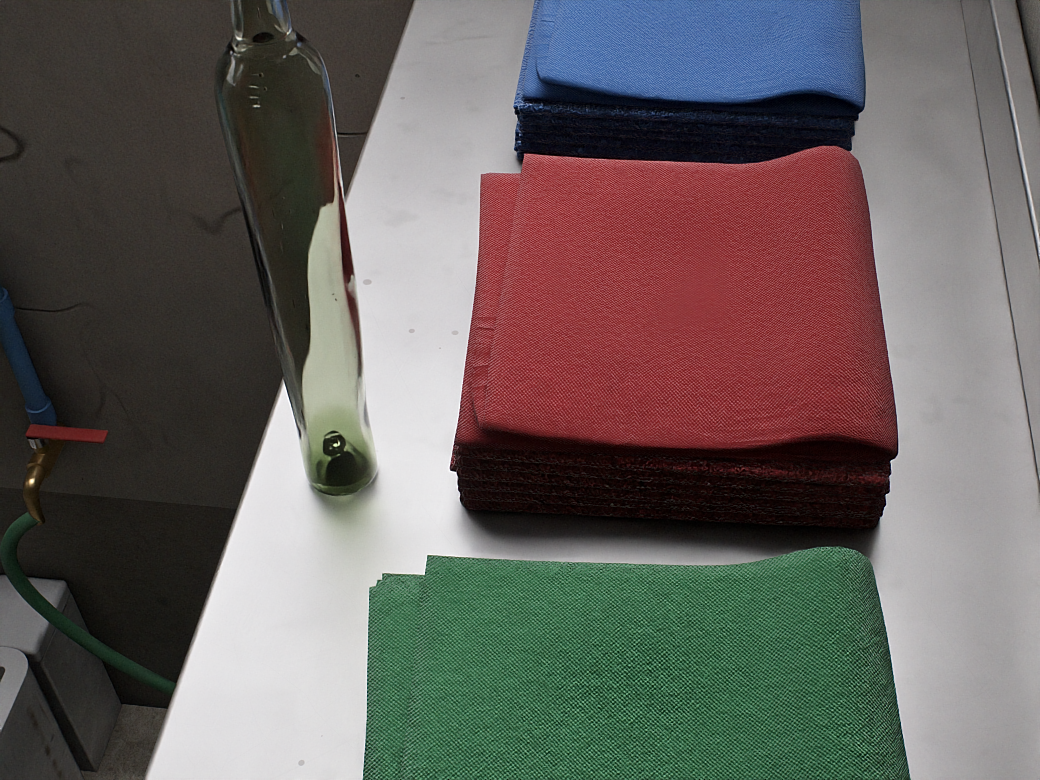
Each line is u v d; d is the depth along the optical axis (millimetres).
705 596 409
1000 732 428
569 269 512
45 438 1512
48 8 1164
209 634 459
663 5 643
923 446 509
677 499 476
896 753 374
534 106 608
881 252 584
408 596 417
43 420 1522
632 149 619
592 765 377
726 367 481
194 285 1381
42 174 1300
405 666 400
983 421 517
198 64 1186
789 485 464
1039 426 500
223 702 441
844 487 462
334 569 476
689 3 645
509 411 463
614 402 471
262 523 491
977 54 662
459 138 646
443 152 639
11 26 1182
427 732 380
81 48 1189
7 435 1600
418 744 377
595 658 397
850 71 597
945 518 485
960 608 459
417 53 696
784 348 480
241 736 432
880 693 384
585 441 462
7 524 1733
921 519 485
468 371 486
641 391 474
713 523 486
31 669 1729
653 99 599
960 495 492
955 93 662
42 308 1435
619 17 631
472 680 392
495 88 673
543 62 611
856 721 374
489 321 495
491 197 548
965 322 553
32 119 1254
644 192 541
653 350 487
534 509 488
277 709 439
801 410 459
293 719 436
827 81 588
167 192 1296
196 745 431
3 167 1300
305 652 453
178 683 447
